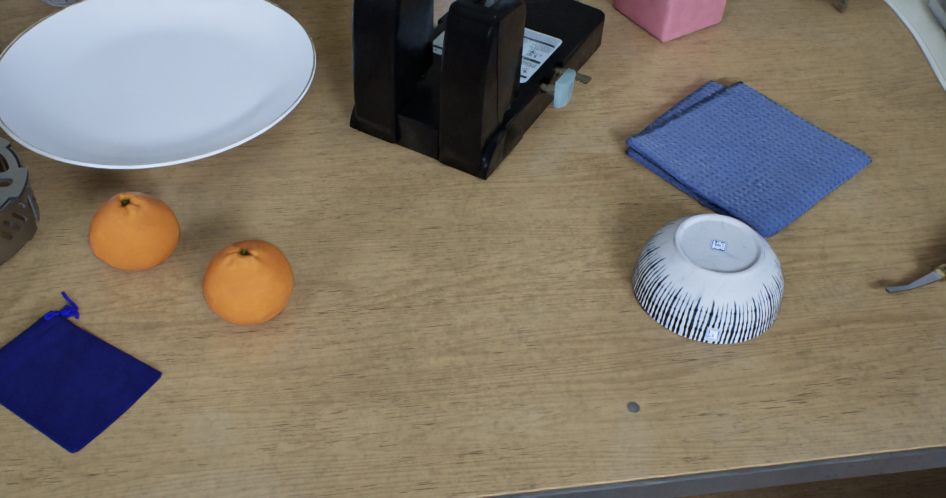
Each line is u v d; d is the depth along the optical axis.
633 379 0.626
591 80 0.864
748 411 0.610
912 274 0.701
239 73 0.843
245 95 0.820
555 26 0.863
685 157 0.774
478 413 0.603
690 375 0.629
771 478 0.587
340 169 0.767
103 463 0.571
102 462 0.571
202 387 0.612
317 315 0.657
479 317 0.660
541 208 0.741
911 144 0.810
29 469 0.566
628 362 0.635
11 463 0.569
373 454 0.580
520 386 0.619
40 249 0.695
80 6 0.880
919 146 0.808
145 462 0.572
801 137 0.797
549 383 0.621
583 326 0.657
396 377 0.622
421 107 0.772
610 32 0.921
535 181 0.763
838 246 0.719
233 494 0.558
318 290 0.674
